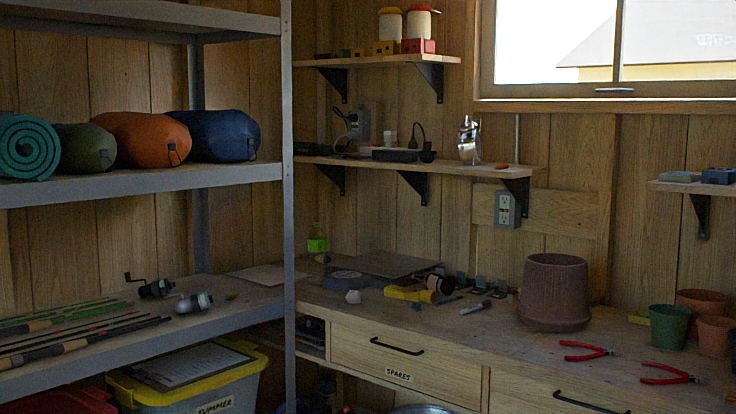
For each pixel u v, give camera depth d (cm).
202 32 207.0
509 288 207.5
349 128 246.3
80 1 138.2
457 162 213.9
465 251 223.9
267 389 257.8
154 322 165.8
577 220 197.6
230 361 190.2
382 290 209.0
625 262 193.6
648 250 189.0
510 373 159.2
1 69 172.9
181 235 220.7
